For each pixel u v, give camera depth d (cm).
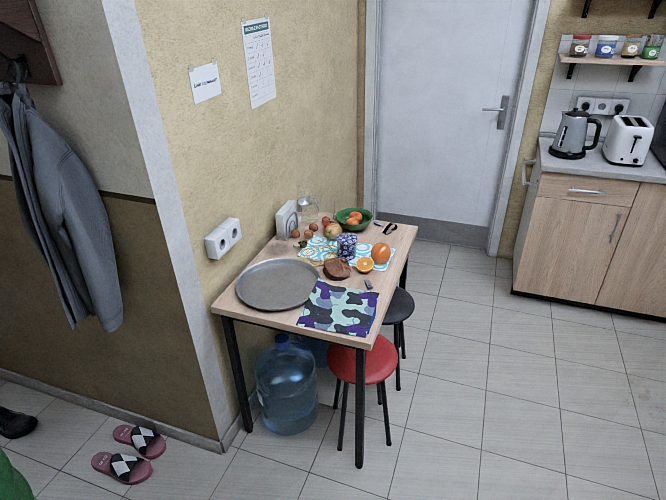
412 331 250.2
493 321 256.0
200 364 160.2
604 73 234.8
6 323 194.8
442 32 256.8
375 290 162.0
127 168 121.2
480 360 230.7
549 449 187.4
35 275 166.0
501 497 170.8
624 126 212.6
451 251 320.3
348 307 153.7
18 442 195.1
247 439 194.2
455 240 323.8
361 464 179.1
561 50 235.9
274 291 162.4
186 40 125.3
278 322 148.3
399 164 308.0
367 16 259.3
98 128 117.2
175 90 124.4
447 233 323.1
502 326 252.3
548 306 266.4
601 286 247.4
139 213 128.9
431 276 294.7
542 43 238.0
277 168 193.5
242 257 176.8
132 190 125.0
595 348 236.4
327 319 148.4
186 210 137.9
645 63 211.3
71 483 178.8
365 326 145.1
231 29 144.7
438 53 263.2
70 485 178.1
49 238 126.1
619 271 239.4
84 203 128.4
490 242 308.7
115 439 193.7
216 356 170.1
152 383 178.3
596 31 227.4
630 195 217.8
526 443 190.0
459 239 322.3
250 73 159.8
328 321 147.5
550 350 235.8
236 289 160.7
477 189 298.3
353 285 164.9
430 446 189.6
